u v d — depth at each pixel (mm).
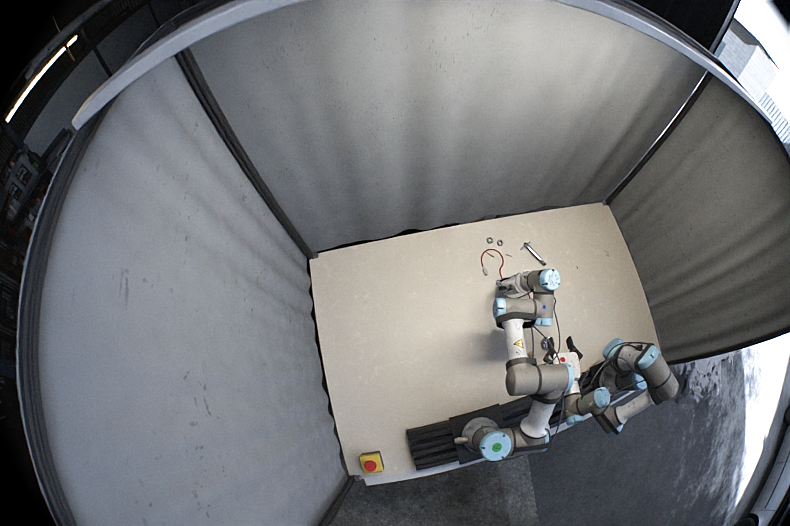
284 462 487
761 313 435
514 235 1196
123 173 217
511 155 857
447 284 1117
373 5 350
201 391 325
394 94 568
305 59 426
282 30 351
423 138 719
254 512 305
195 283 376
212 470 269
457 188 975
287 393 654
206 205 437
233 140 511
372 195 894
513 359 680
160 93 267
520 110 667
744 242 509
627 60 483
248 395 464
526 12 384
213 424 318
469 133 730
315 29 369
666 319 978
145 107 237
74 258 136
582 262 1160
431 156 785
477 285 1118
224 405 373
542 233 1204
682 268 855
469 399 969
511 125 717
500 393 975
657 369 554
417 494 1469
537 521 1355
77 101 722
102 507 63
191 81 337
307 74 460
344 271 1129
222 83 398
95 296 164
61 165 97
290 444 544
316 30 371
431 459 855
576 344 1035
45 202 82
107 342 168
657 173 899
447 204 1059
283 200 804
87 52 585
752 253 472
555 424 890
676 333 917
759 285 449
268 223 774
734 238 553
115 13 1663
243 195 619
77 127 109
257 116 510
